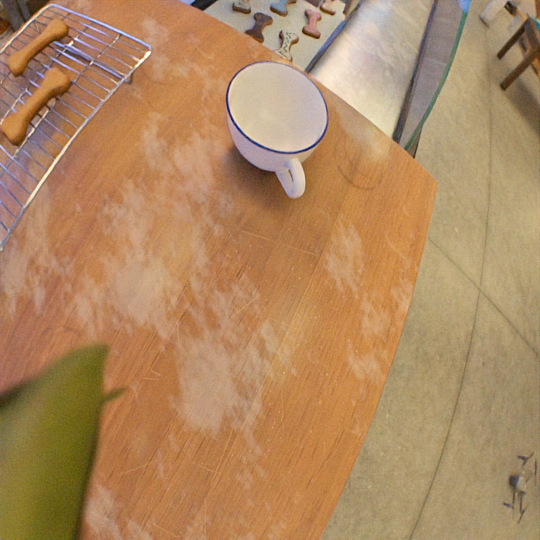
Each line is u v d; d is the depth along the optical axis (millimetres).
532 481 1265
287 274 284
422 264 1433
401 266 318
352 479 1073
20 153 247
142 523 194
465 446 1224
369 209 328
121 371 226
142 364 232
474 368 1355
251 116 308
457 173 1715
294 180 250
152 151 285
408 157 369
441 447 1194
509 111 2307
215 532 207
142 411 222
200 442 227
